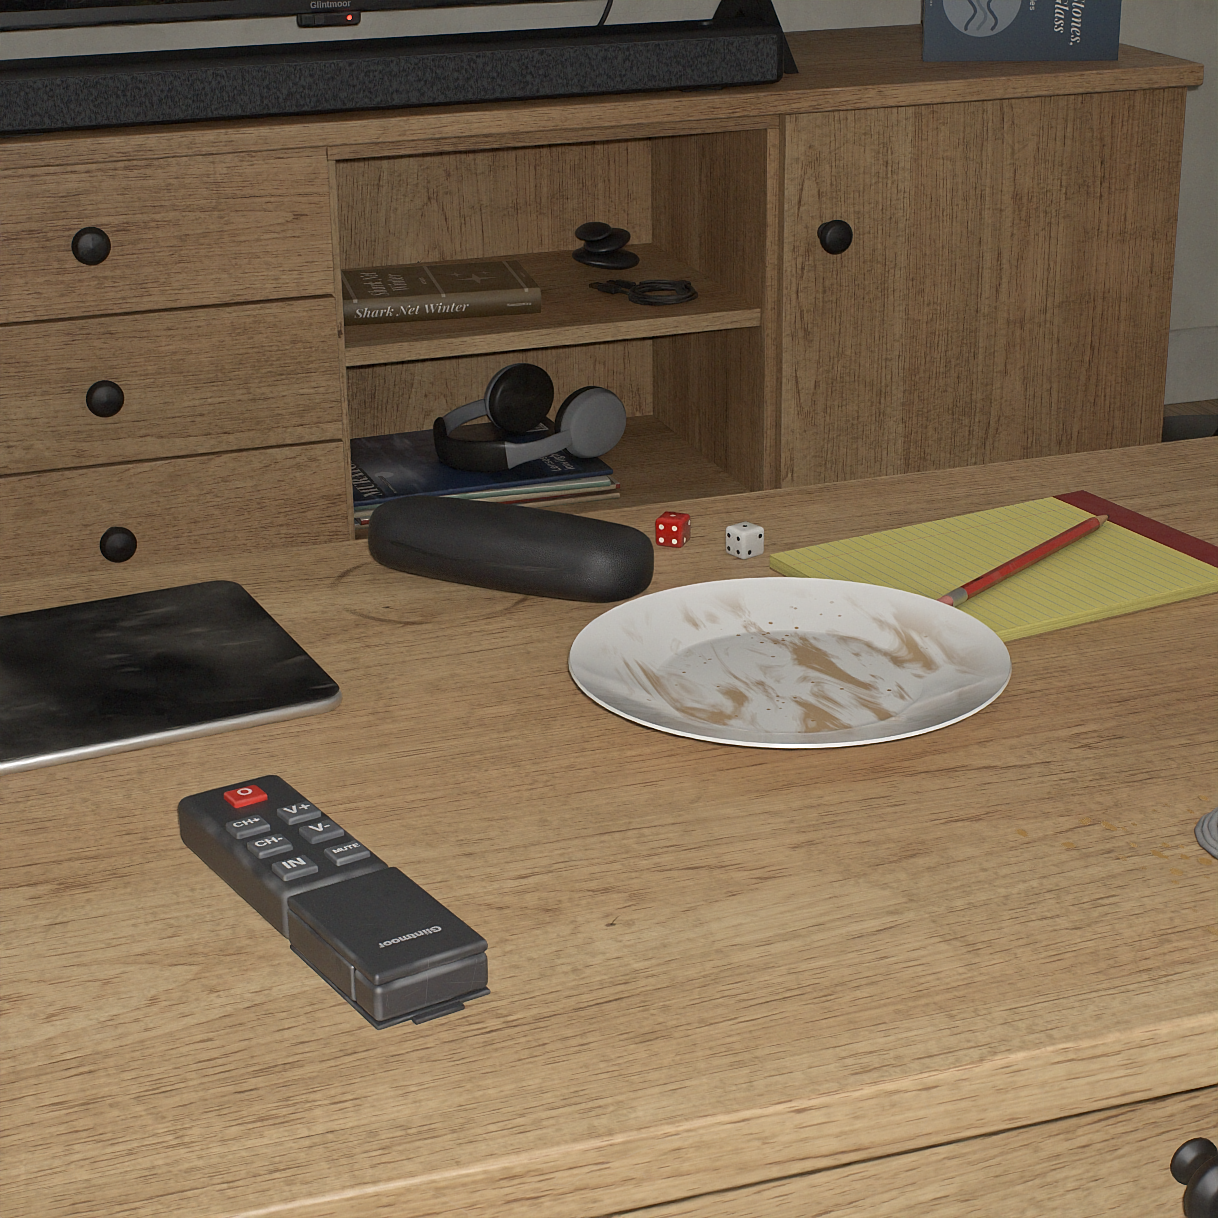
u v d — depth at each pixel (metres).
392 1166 0.757
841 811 0.991
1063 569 1.235
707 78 2.259
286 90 2.134
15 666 1.128
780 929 0.898
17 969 0.876
